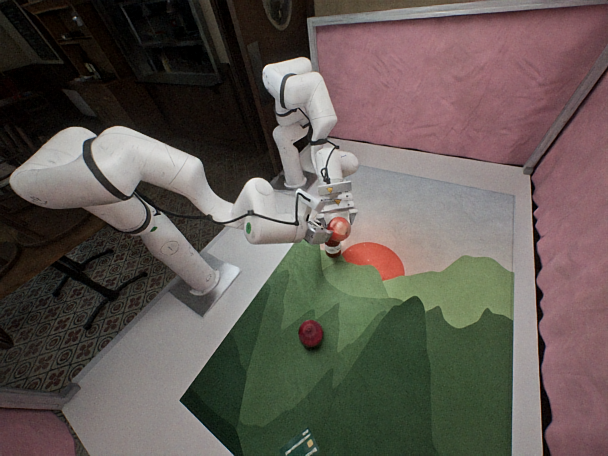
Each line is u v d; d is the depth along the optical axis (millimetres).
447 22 897
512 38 840
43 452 532
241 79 2440
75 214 1384
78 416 645
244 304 808
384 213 1011
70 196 372
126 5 2711
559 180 835
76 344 1649
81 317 1792
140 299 1834
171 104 3349
